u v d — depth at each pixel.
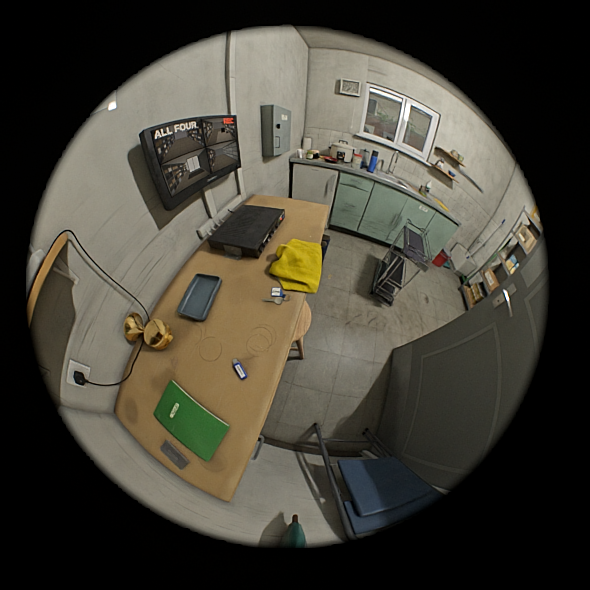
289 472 0.346
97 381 0.150
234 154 0.479
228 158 0.461
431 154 0.836
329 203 1.549
